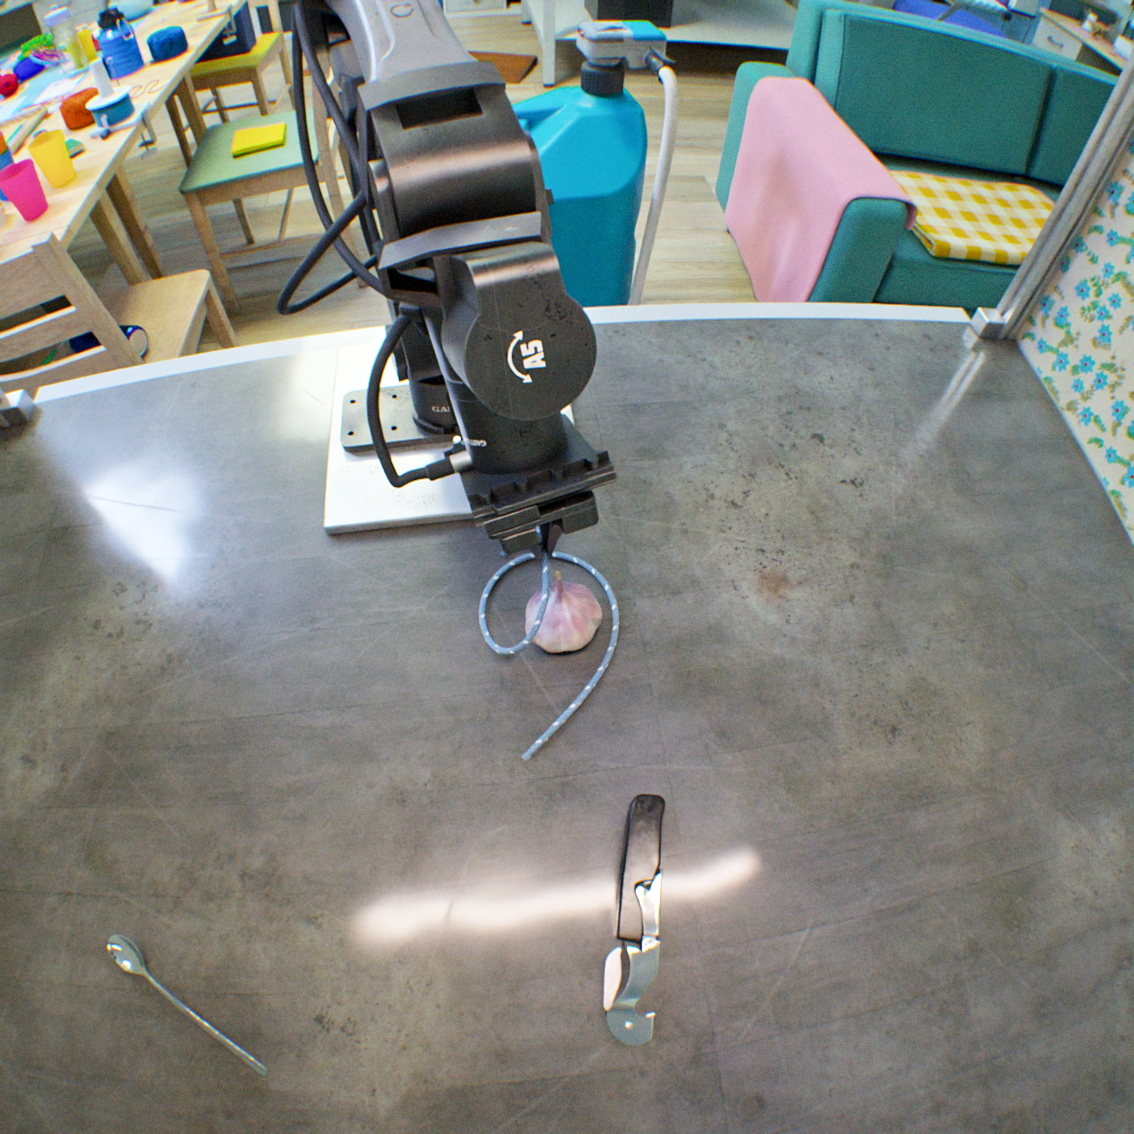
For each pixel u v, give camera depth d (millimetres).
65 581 546
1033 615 547
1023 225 1483
